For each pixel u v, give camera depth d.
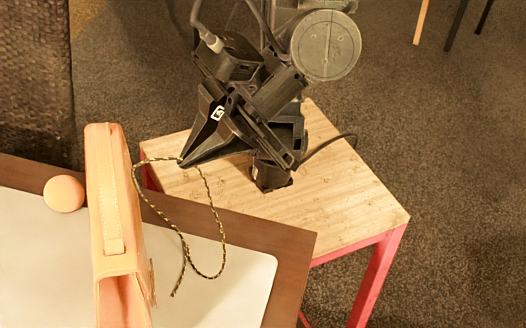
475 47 2.584
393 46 2.532
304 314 1.586
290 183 0.943
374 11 2.722
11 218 0.778
